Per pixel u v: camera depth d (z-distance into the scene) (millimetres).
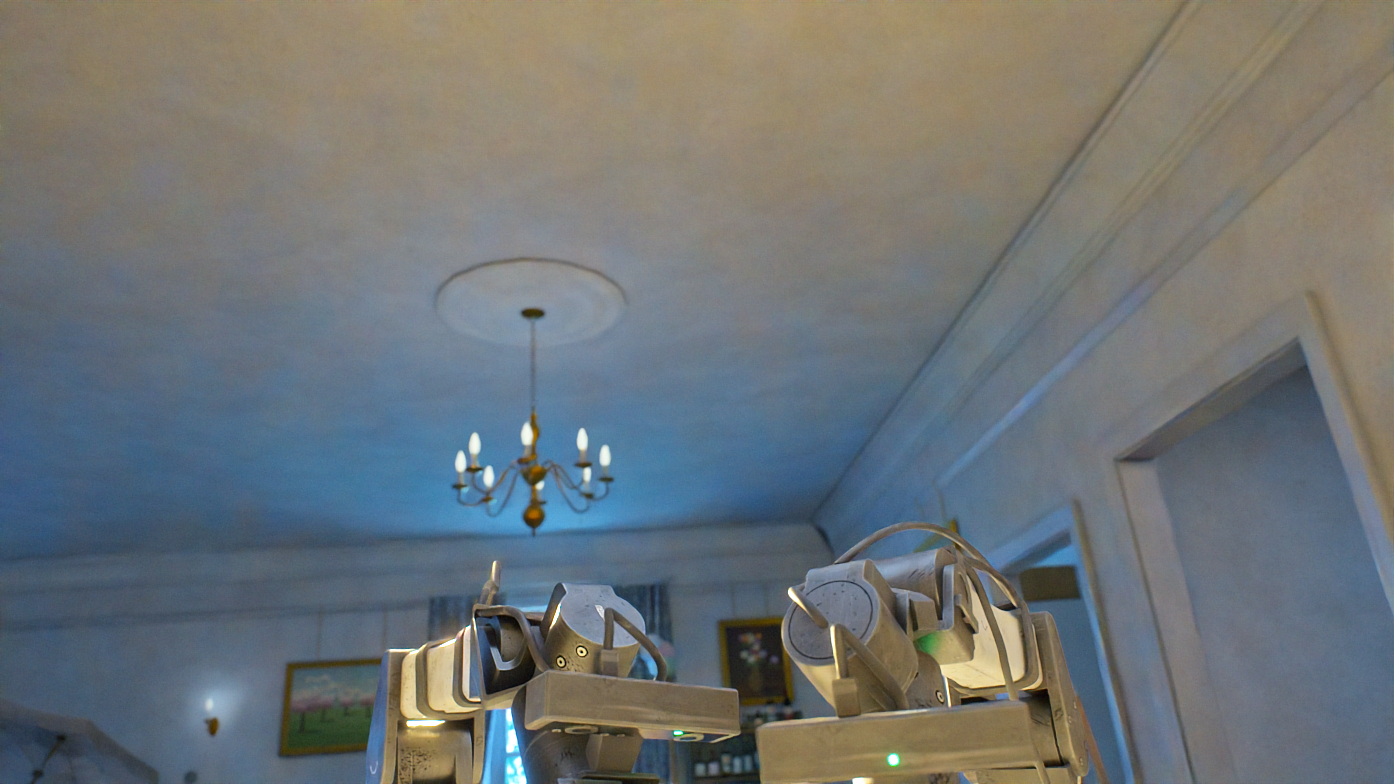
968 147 3345
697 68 2874
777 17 2702
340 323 4233
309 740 7388
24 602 7645
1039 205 3733
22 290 3773
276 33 2618
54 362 4384
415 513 7139
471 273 3881
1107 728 4910
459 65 2788
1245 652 3604
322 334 4319
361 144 3091
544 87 2903
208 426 5246
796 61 2876
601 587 621
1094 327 3687
